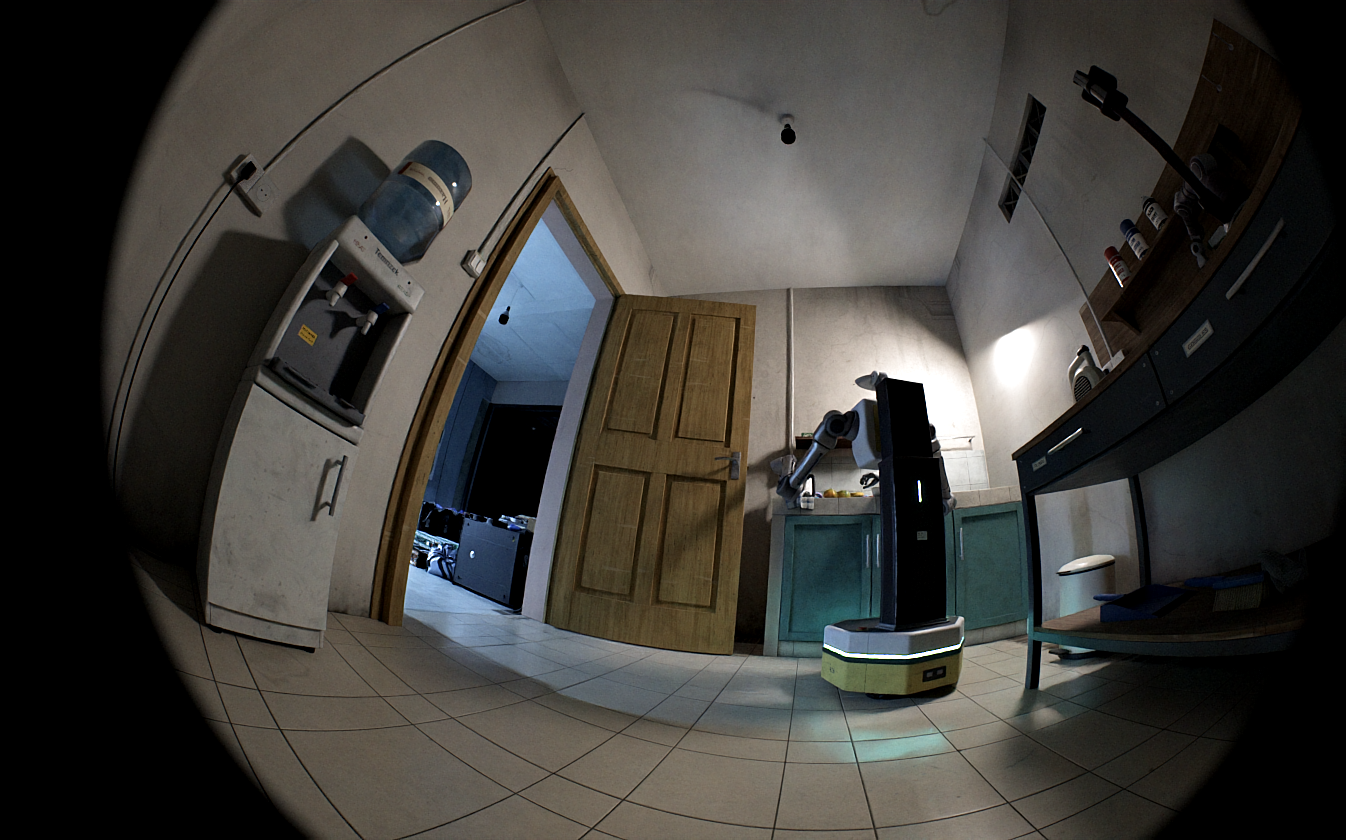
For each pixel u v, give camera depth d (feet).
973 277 8.494
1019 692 2.200
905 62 5.360
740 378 7.824
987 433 7.951
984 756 1.308
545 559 5.971
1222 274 0.805
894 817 0.932
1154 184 2.230
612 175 8.429
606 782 1.287
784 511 6.583
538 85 5.295
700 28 5.279
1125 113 1.072
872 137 7.016
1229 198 0.779
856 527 6.192
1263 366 0.720
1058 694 1.798
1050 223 4.795
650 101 6.711
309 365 1.787
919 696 2.854
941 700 2.601
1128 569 2.678
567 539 6.004
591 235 7.412
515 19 4.175
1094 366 3.165
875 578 5.642
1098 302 3.771
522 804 0.839
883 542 4.160
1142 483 2.785
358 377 2.294
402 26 2.239
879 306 10.760
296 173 1.689
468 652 2.770
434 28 2.736
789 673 4.279
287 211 1.704
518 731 1.603
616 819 0.941
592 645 4.661
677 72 6.124
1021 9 3.333
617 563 5.911
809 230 9.612
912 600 3.551
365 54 1.940
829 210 8.962
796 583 5.898
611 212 8.607
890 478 4.349
